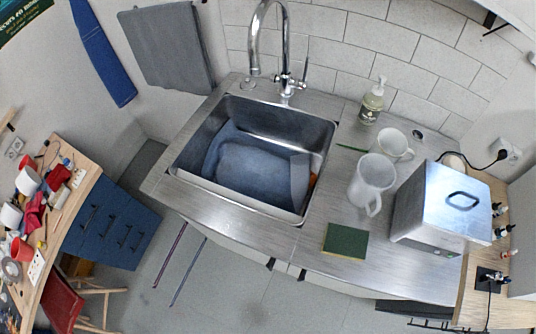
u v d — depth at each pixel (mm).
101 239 793
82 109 1061
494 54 325
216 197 526
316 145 766
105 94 1203
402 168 554
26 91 620
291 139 795
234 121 831
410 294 386
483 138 541
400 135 491
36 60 610
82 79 977
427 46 428
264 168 724
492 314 359
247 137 842
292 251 456
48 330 790
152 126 1553
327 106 678
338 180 542
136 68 991
